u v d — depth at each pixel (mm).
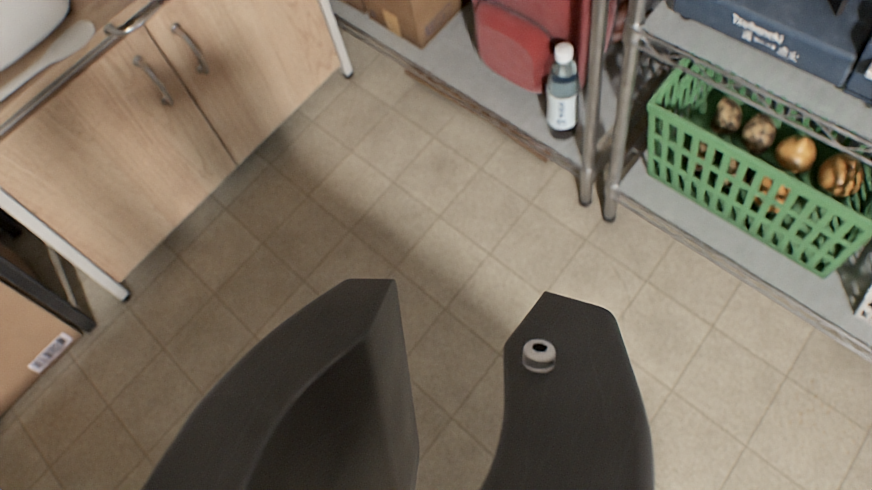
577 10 1128
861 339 1148
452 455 1172
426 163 1492
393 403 147
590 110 1127
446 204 1431
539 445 96
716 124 1239
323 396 115
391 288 144
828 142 815
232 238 1474
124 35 1101
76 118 1142
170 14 1186
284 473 106
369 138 1553
